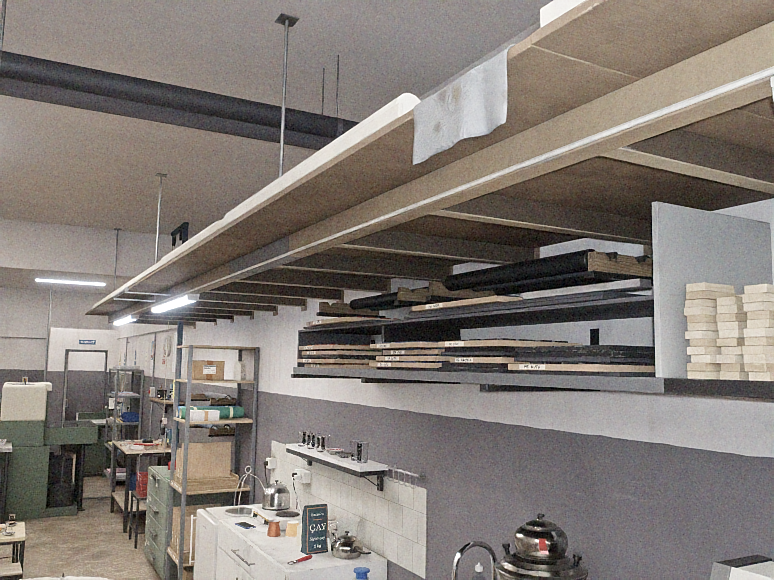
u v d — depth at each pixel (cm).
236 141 442.4
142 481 704.3
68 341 1296.4
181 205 626.8
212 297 455.7
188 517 553.1
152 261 765.1
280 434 514.0
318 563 349.1
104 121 409.4
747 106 122.7
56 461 873.6
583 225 203.8
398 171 168.9
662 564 210.8
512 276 229.0
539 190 184.1
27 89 264.1
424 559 327.5
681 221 169.9
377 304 339.8
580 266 201.8
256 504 511.7
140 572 613.5
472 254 258.8
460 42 301.3
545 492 258.9
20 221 705.7
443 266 325.3
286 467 496.2
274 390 532.3
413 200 175.0
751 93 97.2
